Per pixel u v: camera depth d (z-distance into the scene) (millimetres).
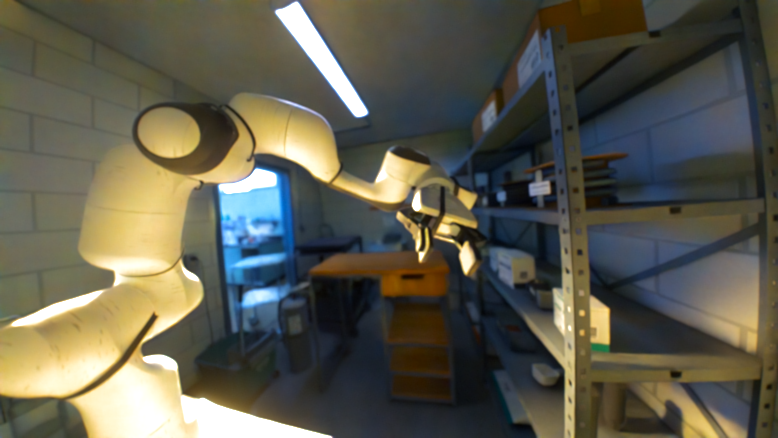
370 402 1235
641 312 582
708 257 455
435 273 1183
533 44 554
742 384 381
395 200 460
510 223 1717
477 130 1160
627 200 674
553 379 726
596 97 655
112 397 228
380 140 3042
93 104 967
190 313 1361
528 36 580
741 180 389
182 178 291
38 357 168
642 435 517
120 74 1076
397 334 1279
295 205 2665
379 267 1285
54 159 831
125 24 916
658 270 572
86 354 201
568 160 416
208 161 253
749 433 352
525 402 683
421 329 1313
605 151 748
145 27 952
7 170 697
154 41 1039
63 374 182
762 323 349
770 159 327
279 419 1145
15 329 168
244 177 384
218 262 1593
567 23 487
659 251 576
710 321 450
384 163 439
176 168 236
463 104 2110
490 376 1227
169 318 310
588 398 409
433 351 1357
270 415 1172
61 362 181
